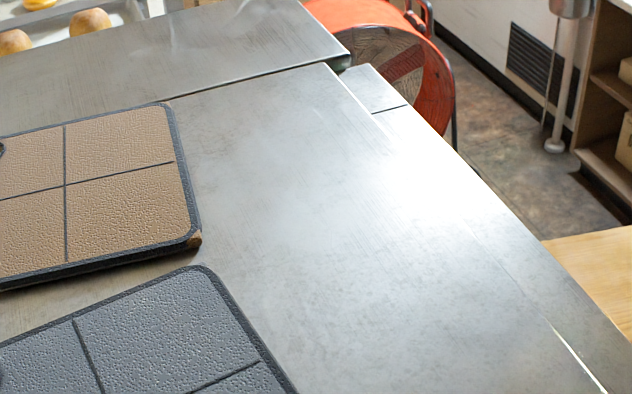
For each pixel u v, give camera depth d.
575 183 2.577
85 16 1.144
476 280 0.453
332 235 0.493
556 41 2.561
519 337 0.415
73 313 0.434
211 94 0.645
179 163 0.550
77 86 0.673
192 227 0.492
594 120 2.489
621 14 2.229
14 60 0.728
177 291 0.446
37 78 0.692
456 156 0.575
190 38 0.735
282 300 0.449
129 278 0.469
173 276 0.457
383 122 0.617
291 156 0.565
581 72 2.514
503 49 2.963
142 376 0.396
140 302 0.440
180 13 0.786
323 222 0.504
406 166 0.548
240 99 0.635
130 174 0.543
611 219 2.414
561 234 2.372
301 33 0.729
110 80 0.677
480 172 2.654
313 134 0.587
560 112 2.633
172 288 0.448
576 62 2.524
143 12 1.312
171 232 0.490
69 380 0.394
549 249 1.220
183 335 0.418
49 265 0.469
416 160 0.573
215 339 0.415
